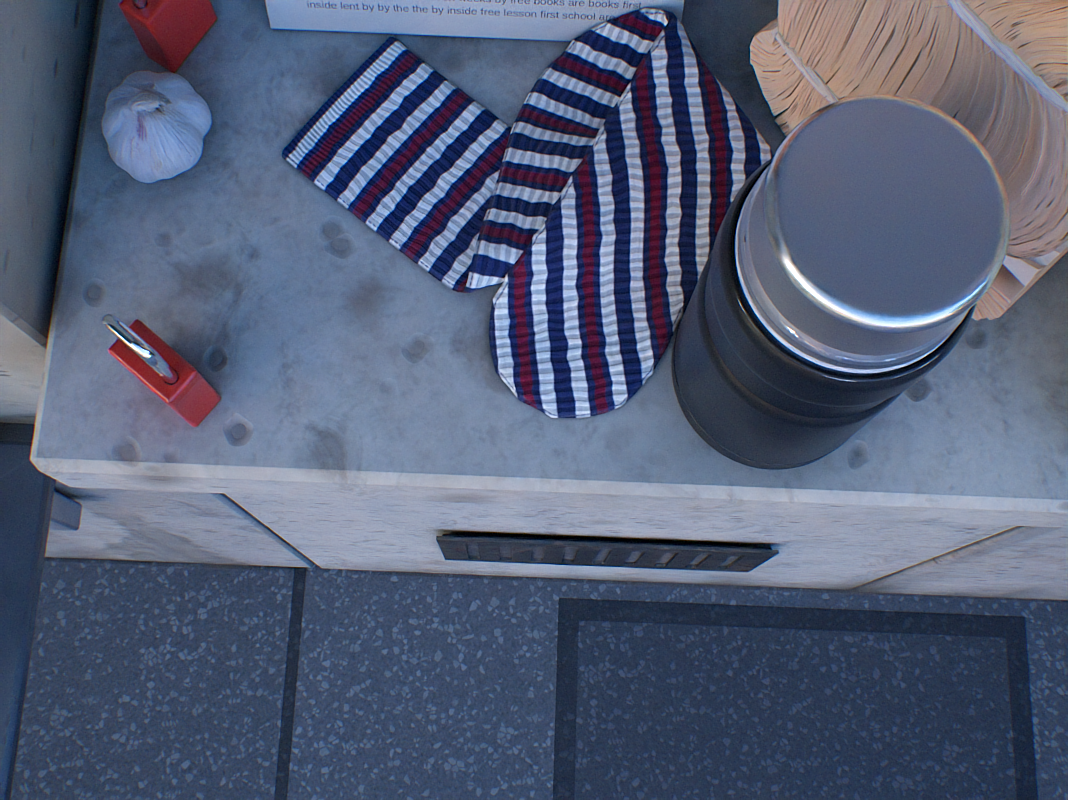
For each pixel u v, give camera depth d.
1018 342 0.563
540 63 0.598
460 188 0.574
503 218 0.561
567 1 0.578
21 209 0.542
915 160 0.381
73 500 0.920
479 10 0.585
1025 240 0.479
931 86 0.467
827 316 0.374
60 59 0.579
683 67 0.567
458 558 1.133
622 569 1.242
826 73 0.524
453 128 0.583
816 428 0.463
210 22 0.596
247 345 0.557
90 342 0.556
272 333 0.558
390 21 0.592
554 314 0.557
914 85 0.474
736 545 1.044
